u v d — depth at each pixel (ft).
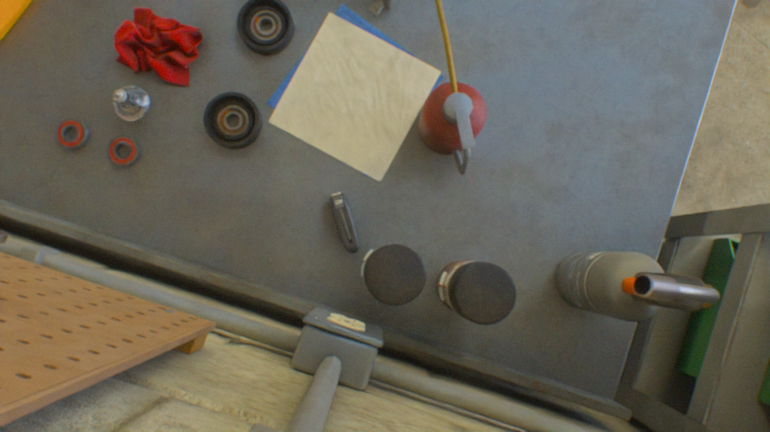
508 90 3.180
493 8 3.200
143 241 3.145
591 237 3.142
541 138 3.167
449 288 2.547
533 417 2.205
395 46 3.187
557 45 3.190
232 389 1.618
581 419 3.040
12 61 3.191
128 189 3.158
